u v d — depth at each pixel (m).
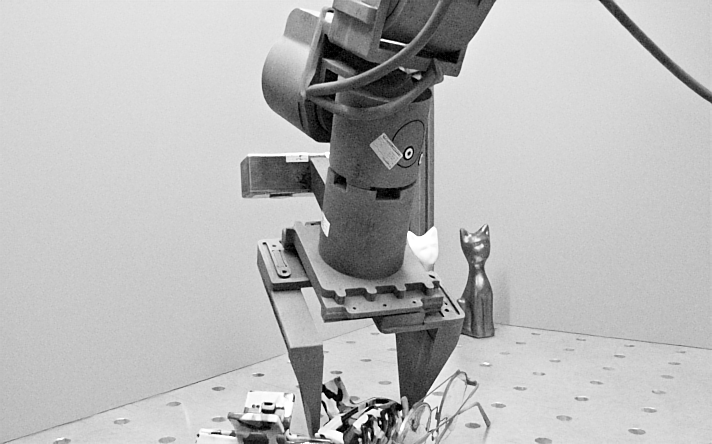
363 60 0.380
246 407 0.365
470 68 0.795
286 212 0.653
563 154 0.731
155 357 0.520
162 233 0.523
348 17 0.341
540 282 0.754
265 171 0.461
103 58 0.471
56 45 0.439
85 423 0.456
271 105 0.431
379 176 0.366
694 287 0.652
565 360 0.621
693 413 0.465
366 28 0.331
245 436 0.349
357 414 0.484
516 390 0.535
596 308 0.715
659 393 0.523
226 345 0.587
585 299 0.723
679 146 0.655
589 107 0.710
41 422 0.436
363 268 0.392
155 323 0.519
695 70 0.642
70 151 0.451
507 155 0.772
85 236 0.464
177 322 0.539
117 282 0.488
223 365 0.585
